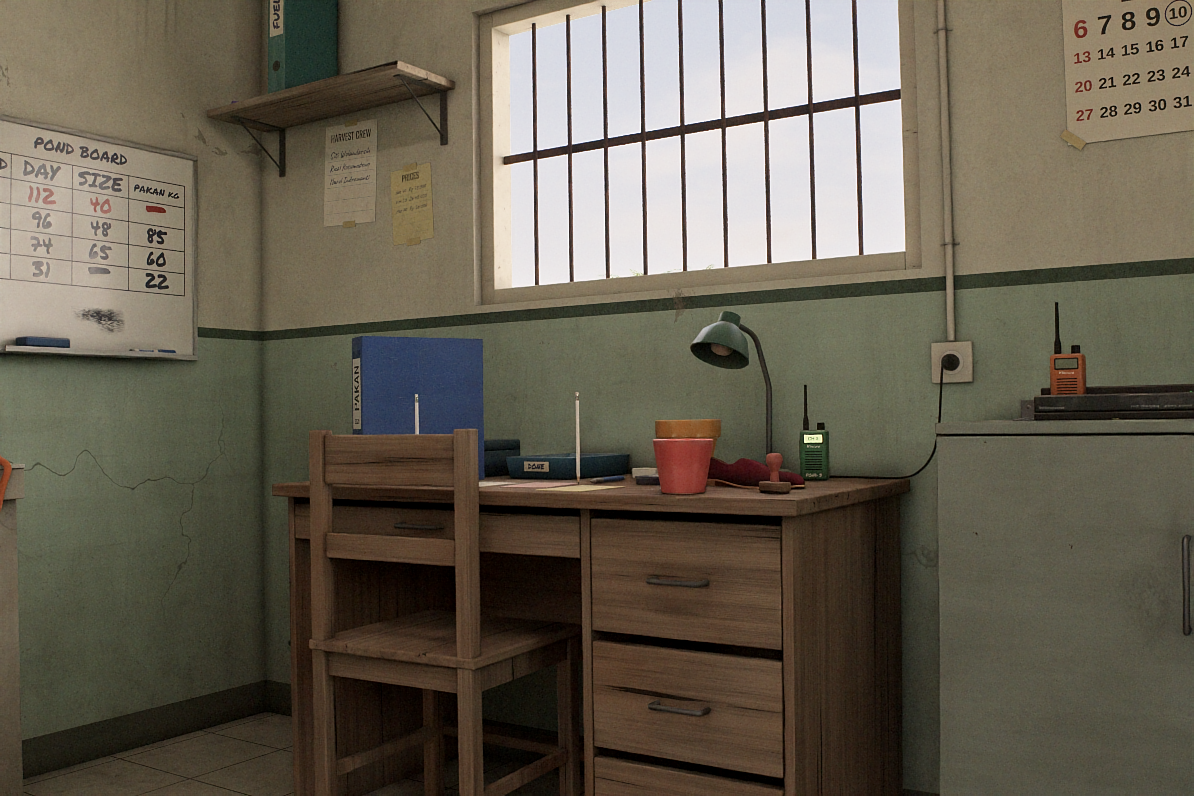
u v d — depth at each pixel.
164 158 3.114
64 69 2.867
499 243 2.981
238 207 3.350
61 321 2.840
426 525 2.206
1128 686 1.693
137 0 3.056
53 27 2.840
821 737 1.913
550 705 2.813
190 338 3.180
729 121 2.637
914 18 2.317
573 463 2.463
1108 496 1.713
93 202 2.923
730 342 2.262
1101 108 2.112
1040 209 2.178
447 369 2.463
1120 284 2.096
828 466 2.294
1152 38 2.062
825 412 2.421
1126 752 1.693
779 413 2.480
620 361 2.708
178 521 3.145
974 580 1.825
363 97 3.059
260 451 3.403
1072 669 1.739
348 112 3.206
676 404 2.623
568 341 2.791
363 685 2.632
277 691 3.369
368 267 3.170
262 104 3.102
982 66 2.240
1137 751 1.684
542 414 2.833
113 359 2.980
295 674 2.460
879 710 2.175
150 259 3.071
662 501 1.920
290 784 2.701
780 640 1.831
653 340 2.658
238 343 3.341
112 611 2.957
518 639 2.228
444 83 2.963
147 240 3.064
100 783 2.700
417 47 3.077
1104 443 1.717
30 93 2.786
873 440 2.362
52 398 2.827
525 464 2.522
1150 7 2.063
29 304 2.766
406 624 2.406
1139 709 1.684
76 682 2.860
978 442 1.824
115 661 2.960
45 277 2.804
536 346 2.845
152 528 3.071
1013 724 1.787
